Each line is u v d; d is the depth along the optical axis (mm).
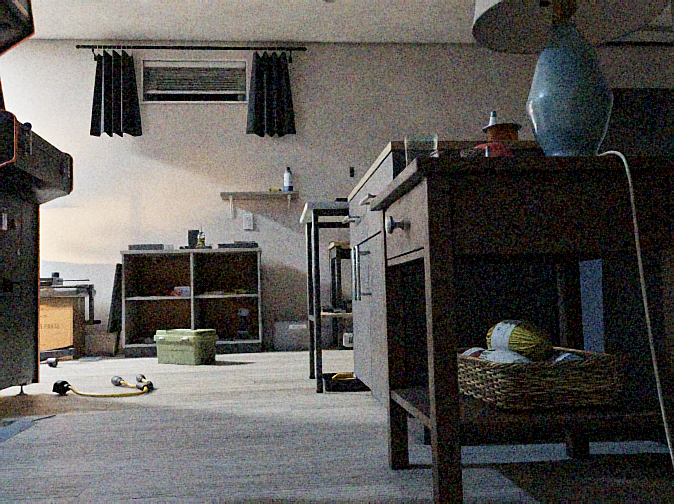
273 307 4950
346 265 5029
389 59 5180
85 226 4853
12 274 2541
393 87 5167
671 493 1179
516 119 5251
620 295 1421
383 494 1222
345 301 4694
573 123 1143
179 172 4951
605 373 1107
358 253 2015
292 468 1428
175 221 4922
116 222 4878
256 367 3547
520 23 1375
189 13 4552
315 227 2571
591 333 1544
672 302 1069
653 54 5411
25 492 1304
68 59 4927
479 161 1021
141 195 4910
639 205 1070
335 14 4637
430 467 1403
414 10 4609
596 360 1097
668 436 994
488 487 1247
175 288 4664
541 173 1057
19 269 2613
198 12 4540
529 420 1026
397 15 4684
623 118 5138
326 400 2349
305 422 1948
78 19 4596
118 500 1233
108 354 4550
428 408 1158
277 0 4392
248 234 4970
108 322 4353
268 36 4992
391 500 1185
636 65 5389
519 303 1640
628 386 1394
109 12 4500
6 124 2215
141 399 2504
